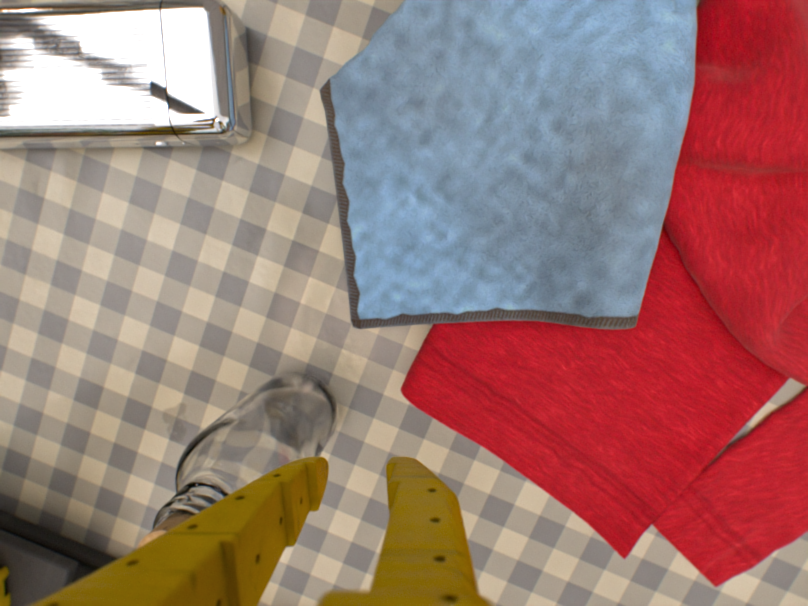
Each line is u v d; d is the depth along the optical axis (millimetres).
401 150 188
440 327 191
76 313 215
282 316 207
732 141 150
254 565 77
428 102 182
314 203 198
